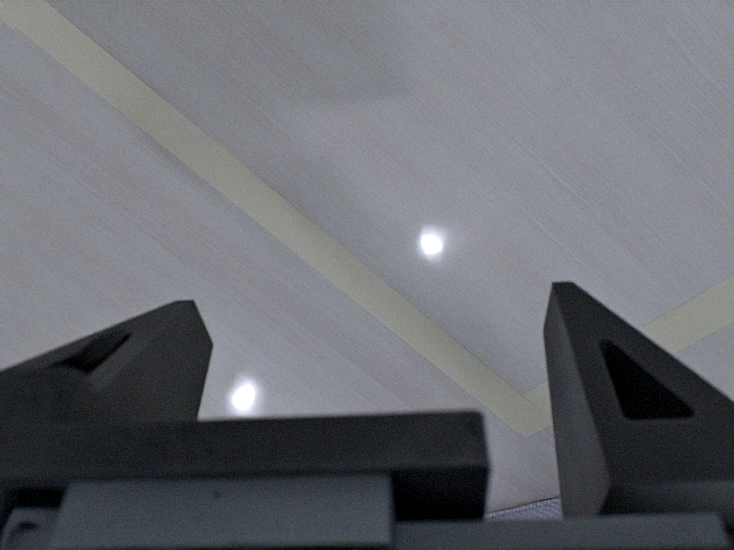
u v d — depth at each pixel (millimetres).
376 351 481
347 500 68
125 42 378
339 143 383
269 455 71
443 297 434
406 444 70
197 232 455
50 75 406
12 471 72
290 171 404
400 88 353
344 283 448
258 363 524
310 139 386
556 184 364
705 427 95
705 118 321
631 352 107
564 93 332
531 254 396
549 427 483
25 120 433
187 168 423
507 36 322
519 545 69
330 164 393
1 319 579
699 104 318
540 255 394
